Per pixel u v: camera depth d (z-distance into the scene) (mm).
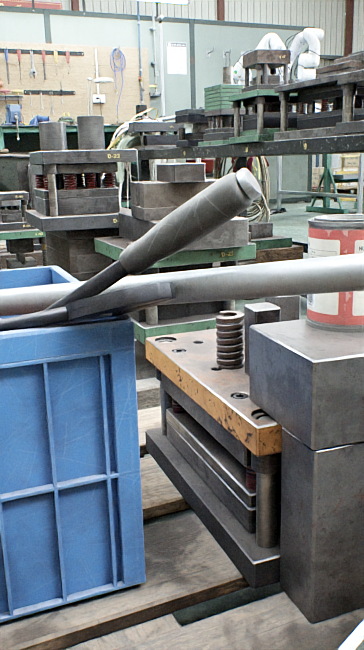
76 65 6136
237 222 1106
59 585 572
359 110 2000
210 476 714
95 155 1295
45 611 574
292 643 528
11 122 5366
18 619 565
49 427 527
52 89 6093
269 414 578
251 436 570
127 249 505
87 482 551
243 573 611
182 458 796
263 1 10913
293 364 521
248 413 588
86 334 521
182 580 611
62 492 553
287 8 11125
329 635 535
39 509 548
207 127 2964
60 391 532
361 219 547
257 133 2358
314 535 527
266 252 2640
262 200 3801
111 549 576
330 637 533
